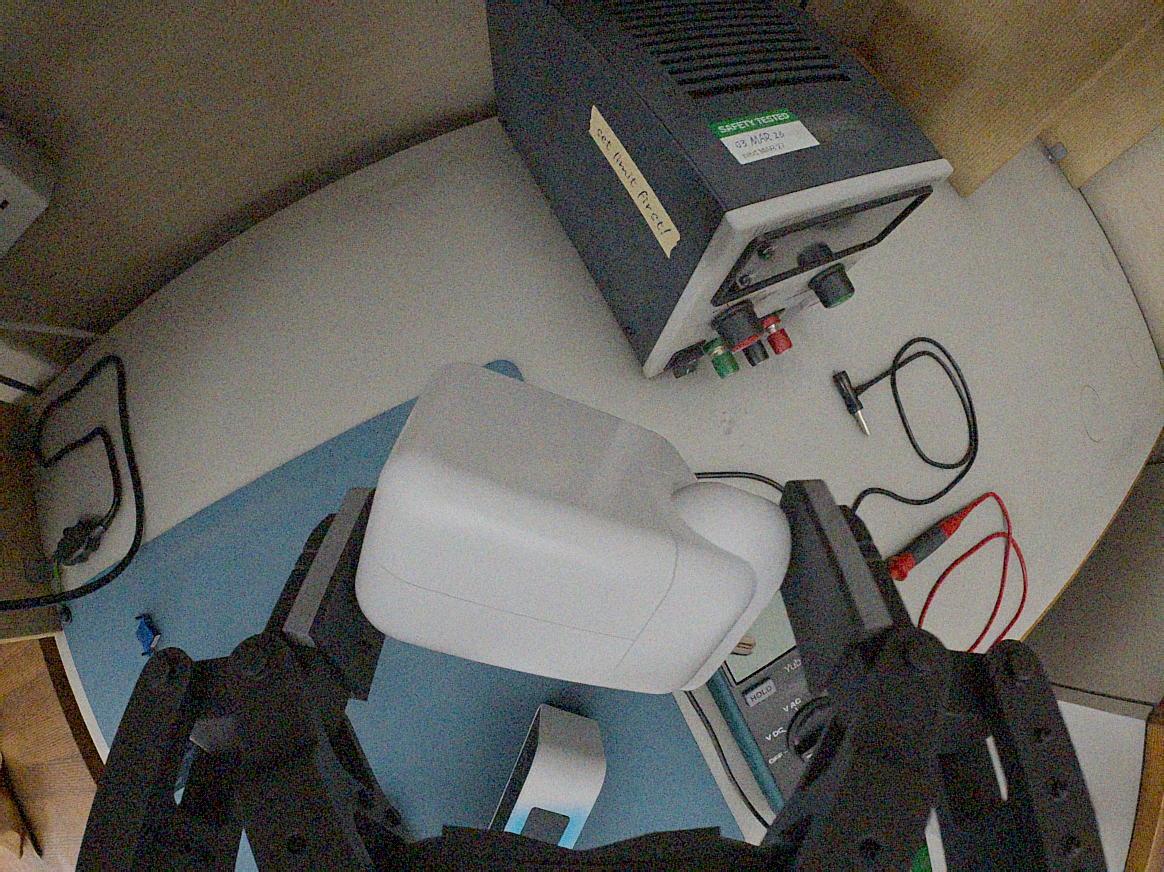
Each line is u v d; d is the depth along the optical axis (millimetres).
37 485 266
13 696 225
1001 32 204
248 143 267
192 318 299
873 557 78
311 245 312
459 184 324
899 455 310
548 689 274
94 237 234
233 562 273
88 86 133
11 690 226
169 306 299
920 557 284
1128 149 275
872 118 155
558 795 191
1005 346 334
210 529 275
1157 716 152
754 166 145
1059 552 307
